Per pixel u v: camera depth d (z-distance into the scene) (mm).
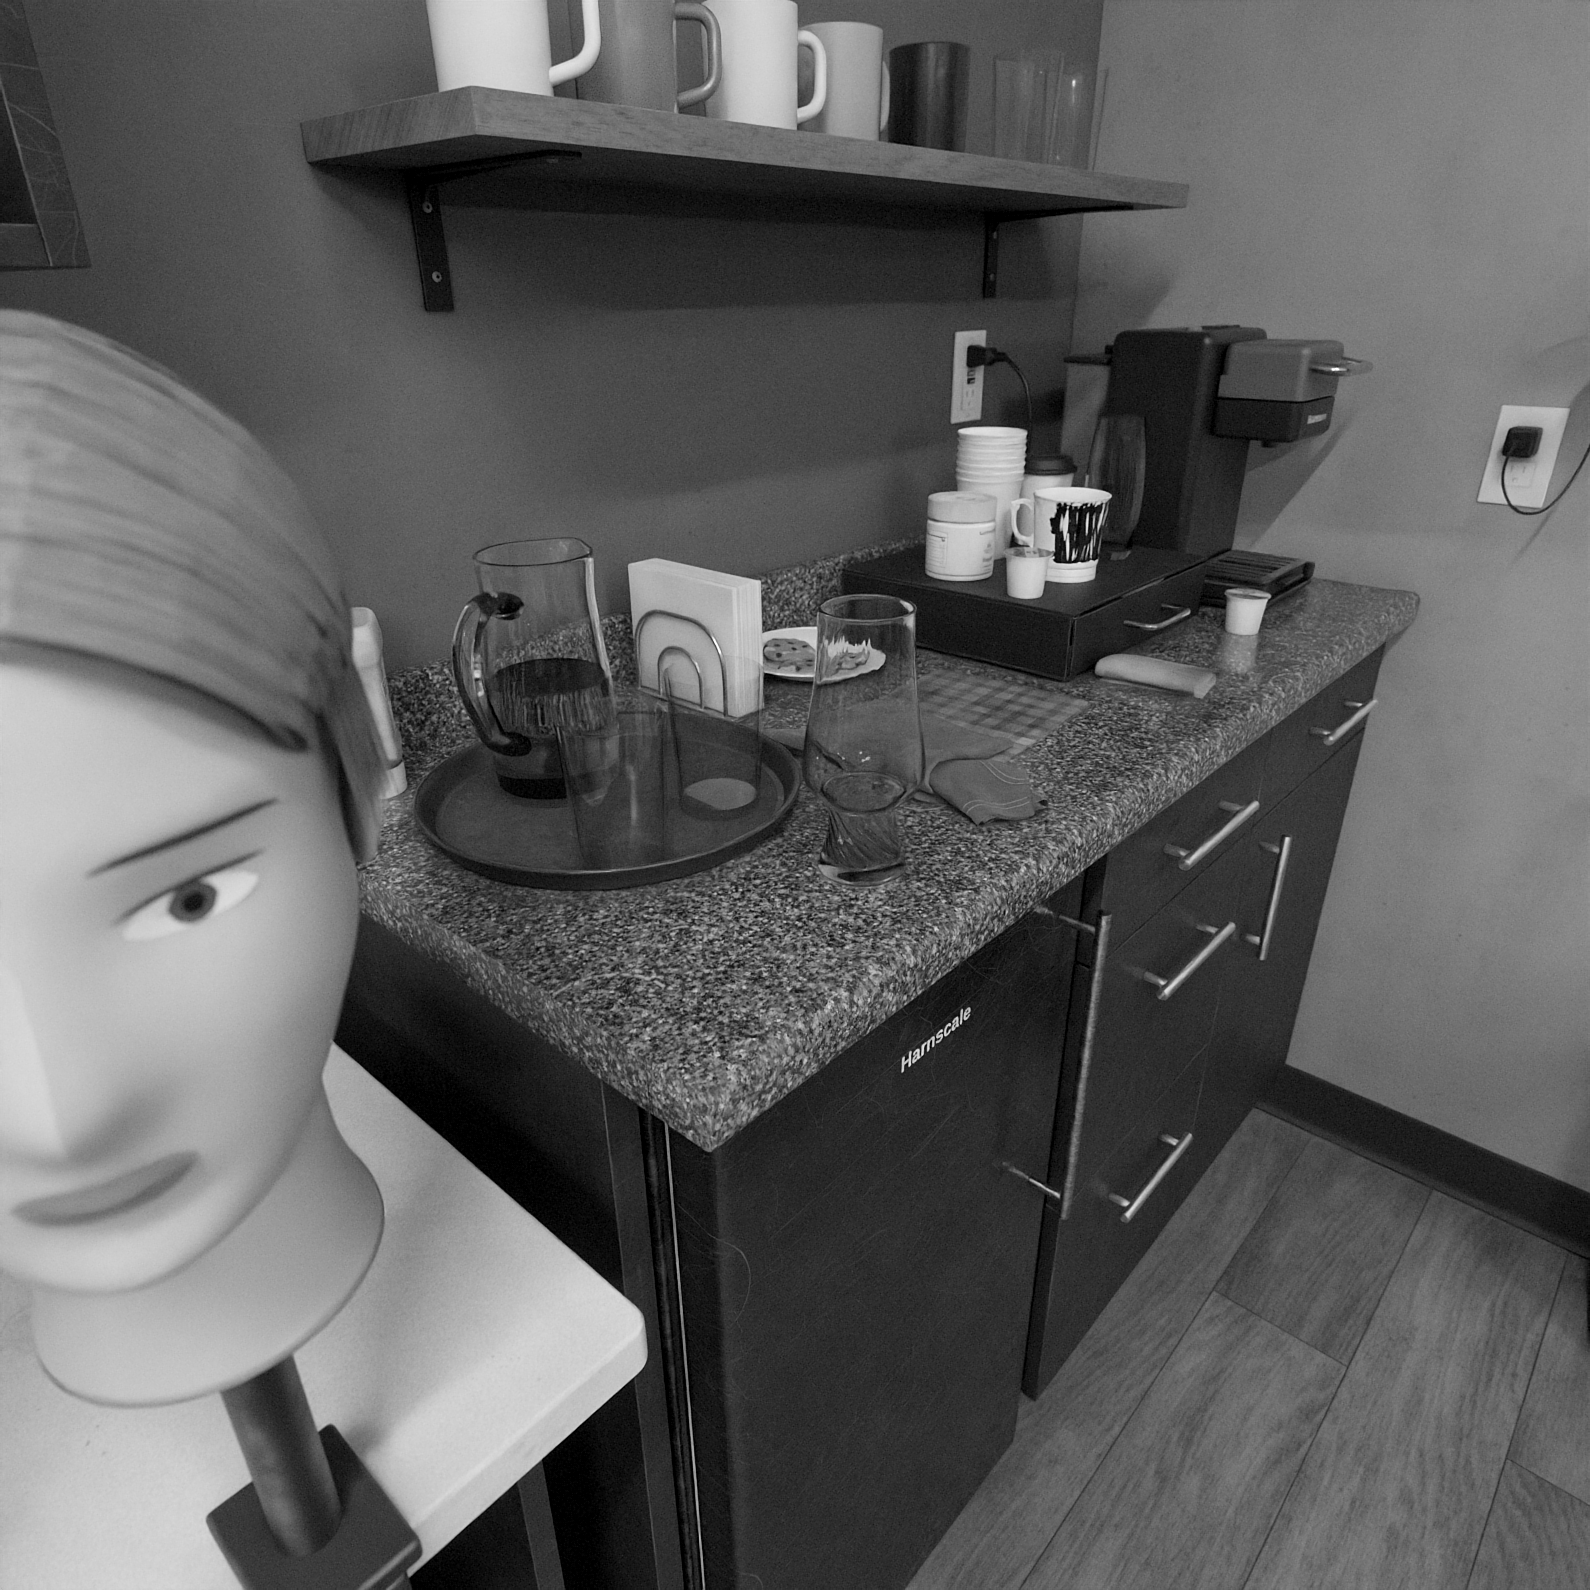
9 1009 215
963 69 1015
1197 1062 1345
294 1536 423
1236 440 1388
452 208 863
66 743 213
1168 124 1428
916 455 1409
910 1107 798
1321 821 1472
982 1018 849
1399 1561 1177
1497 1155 1587
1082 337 1601
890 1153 795
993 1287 1048
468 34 685
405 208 835
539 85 714
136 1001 233
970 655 1166
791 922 692
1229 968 1331
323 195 789
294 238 783
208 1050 249
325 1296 350
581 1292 556
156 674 217
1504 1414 1329
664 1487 796
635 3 761
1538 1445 1293
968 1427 1114
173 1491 465
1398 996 1610
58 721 212
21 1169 233
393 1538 435
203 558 226
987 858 766
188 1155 253
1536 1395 1351
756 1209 676
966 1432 1113
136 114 693
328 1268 352
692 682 1038
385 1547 432
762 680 1021
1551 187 1191
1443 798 1476
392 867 762
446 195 856
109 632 208
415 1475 471
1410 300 1313
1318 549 1478
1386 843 1547
